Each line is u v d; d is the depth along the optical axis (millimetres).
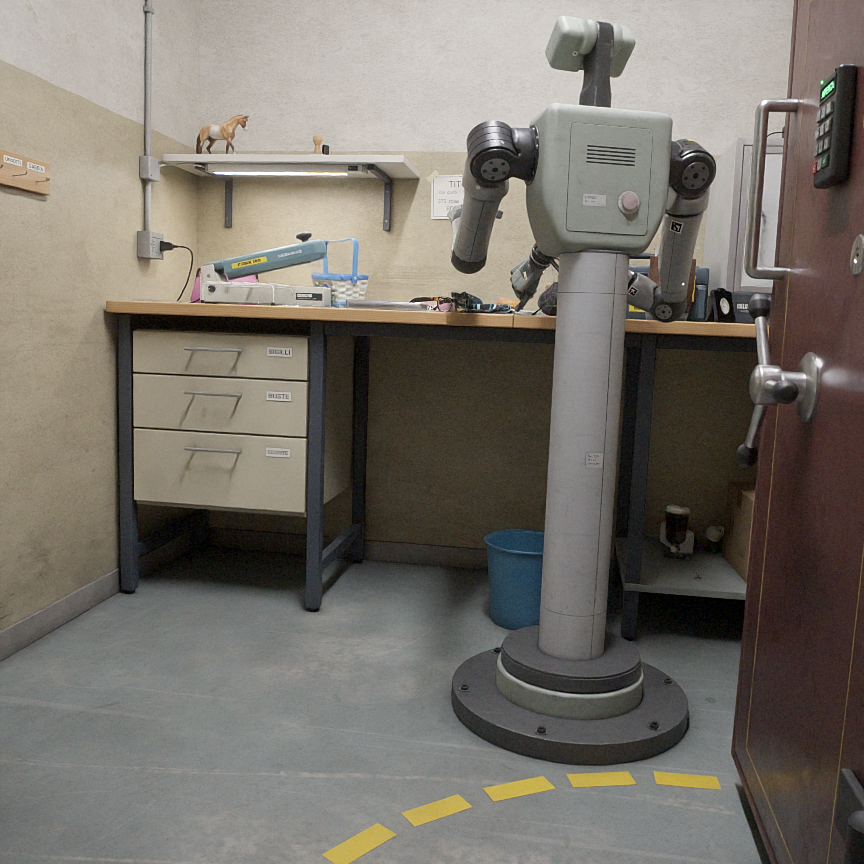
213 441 2496
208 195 3024
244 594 2649
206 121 2994
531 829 1468
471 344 2940
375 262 2959
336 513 3089
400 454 3026
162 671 2056
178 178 2878
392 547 3058
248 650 2209
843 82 1095
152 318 2636
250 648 2222
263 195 2993
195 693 1945
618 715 1812
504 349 2925
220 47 2955
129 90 2527
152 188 2705
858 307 1048
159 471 2535
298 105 2936
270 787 1568
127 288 2590
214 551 3113
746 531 2413
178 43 2814
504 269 2893
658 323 2212
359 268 2970
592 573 1848
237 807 1499
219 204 3022
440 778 1624
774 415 1447
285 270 3013
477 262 2091
